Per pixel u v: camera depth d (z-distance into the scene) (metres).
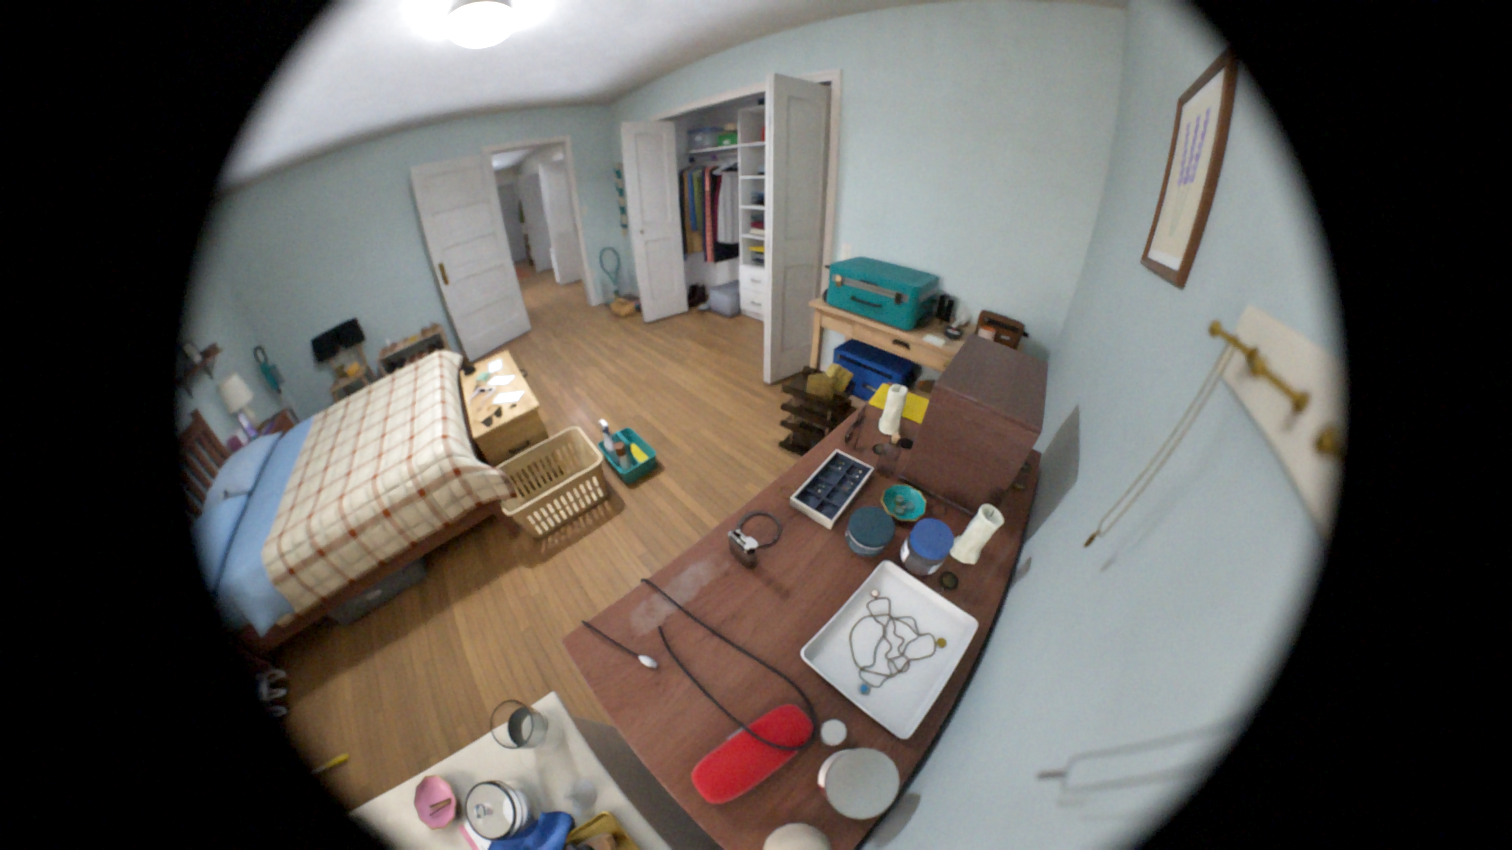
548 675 0.934
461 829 0.174
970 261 1.556
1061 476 0.517
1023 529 0.553
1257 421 0.085
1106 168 0.884
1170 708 0.068
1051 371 1.201
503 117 2.282
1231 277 0.138
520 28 0.985
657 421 2.195
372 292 2.063
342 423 1.195
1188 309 0.214
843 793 0.217
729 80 1.939
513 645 1.000
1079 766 0.096
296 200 1.163
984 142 1.212
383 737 0.518
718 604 0.477
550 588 1.236
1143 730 0.075
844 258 2.085
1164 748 0.055
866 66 1.359
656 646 0.417
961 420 0.533
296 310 1.490
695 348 3.021
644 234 3.013
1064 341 1.111
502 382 1.743
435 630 0.956
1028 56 0.850
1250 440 0.096
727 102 2.092
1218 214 0.156
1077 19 0.609
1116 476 0.291
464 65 1.130
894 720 0.323
